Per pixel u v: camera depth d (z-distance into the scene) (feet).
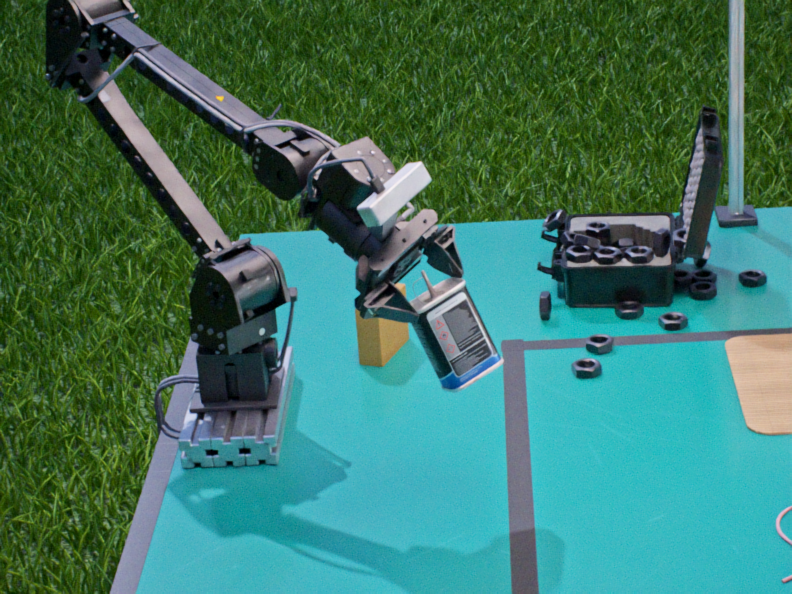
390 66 20.417
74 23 7.869
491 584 6.900
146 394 13.564
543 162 17.749
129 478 12.581
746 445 7.700
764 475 7.474
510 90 19.267
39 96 20.337
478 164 17.552
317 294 9.359
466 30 21.240
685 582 6.826
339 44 21.174
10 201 17.519
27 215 17.251
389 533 7.270
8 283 15.753
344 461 7.807
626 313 8.834
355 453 7.862
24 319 14.906
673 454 7.674
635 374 8.340
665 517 7.239
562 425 7.961
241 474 7.767
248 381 7.985
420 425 8.046
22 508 12.206
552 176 17.086
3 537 12.105
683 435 7.812
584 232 9.347
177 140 18.388
